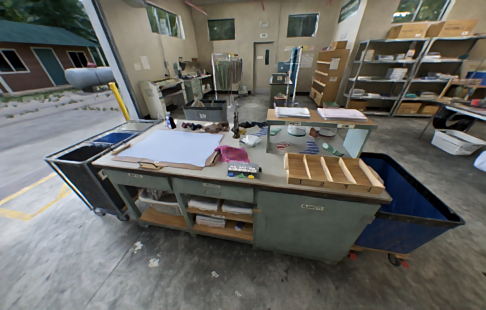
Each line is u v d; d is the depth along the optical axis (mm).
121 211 1559
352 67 4156
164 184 1092
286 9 5420
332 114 1005
